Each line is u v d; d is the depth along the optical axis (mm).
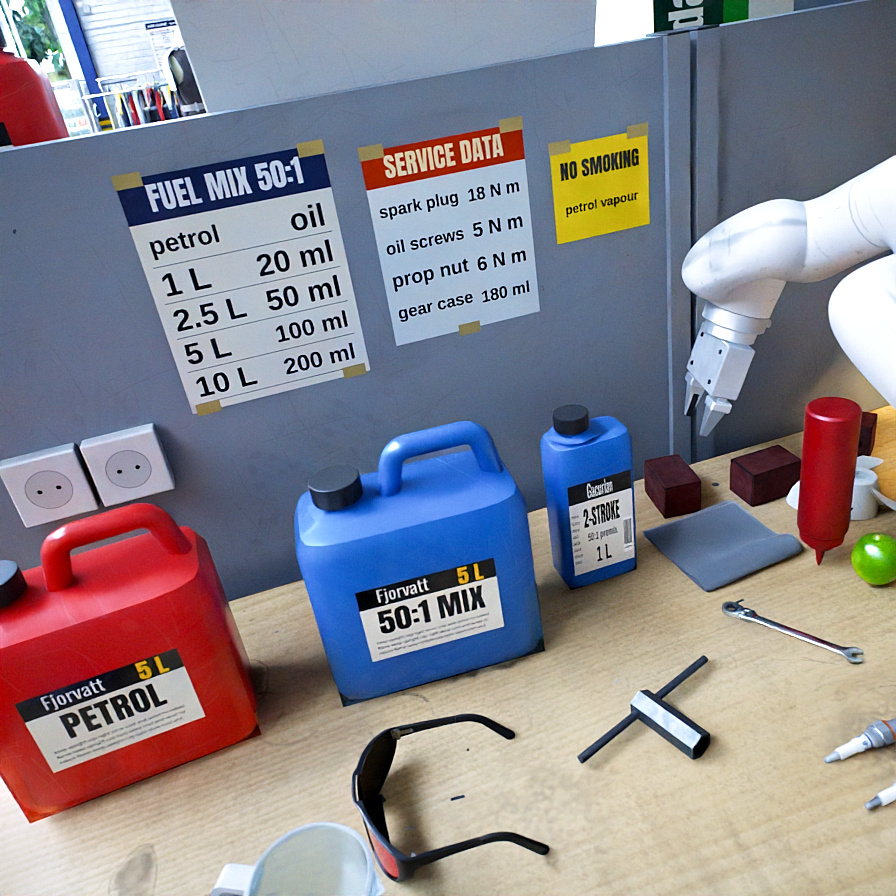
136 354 902
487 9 886
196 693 760
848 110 1037
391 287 956
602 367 1094
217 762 800
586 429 866
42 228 821
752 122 1004
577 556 921
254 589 1082
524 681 837
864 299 672
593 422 896
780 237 806
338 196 894
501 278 993
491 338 1025
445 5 870
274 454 1005
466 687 841
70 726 724
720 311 944
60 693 706
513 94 902
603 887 633
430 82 871
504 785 729
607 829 677
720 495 1083
